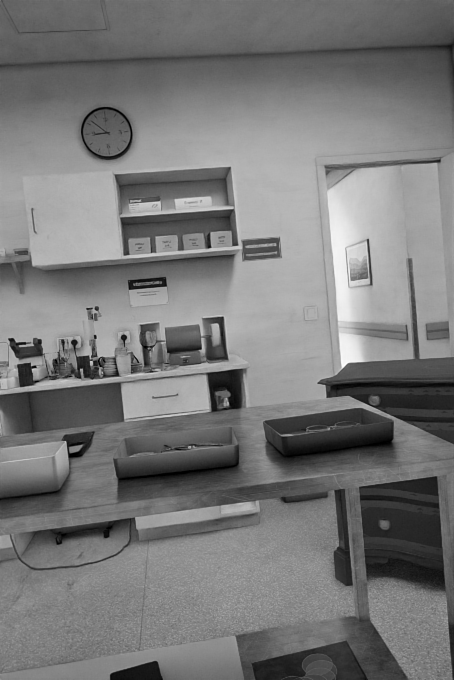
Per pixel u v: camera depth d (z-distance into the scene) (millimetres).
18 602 2322
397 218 4894
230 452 1030
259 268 3389
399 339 5080
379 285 5460
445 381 1968
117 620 2111
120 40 3002
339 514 2229
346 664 1351
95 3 2624
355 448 1084
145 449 1185
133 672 1466
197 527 2866
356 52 3395
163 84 3269
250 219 3368
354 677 1302
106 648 1938
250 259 3377
